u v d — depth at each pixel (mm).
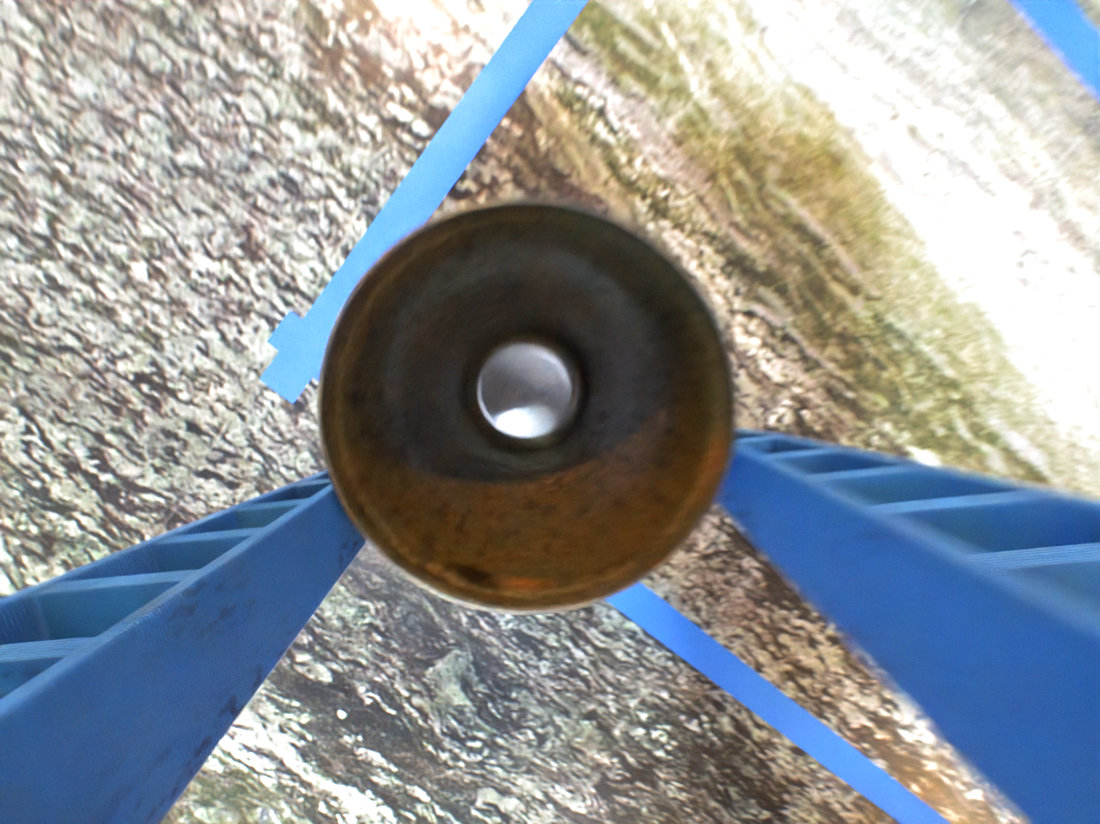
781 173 176
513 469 153
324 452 80
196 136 163
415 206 170
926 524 50
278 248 170
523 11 163
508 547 106
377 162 168
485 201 76
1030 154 180
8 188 162
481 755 203
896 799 217
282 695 194
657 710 204
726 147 173
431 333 115
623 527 103
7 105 159
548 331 164
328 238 170
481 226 83
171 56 159
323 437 80
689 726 206
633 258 87
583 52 166
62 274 167
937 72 174
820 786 214
